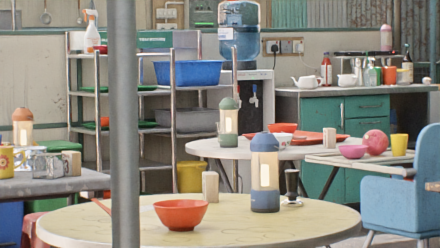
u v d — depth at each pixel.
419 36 9.711
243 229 2.474
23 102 6.413
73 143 6.220
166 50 6.846
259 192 2.699
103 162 6.553
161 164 6.402
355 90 6.916
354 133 6.968
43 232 2.495
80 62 6.564
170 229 2.470
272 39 7.210
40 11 10.230
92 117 6.630
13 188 3.309
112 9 1.718
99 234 2.436
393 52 7.504
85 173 3.569
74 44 6.492
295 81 6.884
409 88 7.124
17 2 10.117
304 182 6.803
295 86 7.326
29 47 6.412
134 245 1.747
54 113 6.510
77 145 6.165
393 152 3.966
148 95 6.803
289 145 4.408
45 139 6.492
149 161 6.571
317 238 2.371
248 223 2.553
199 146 4.420
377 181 3.682
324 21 10.478
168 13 10.805
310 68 7.376
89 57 6.160
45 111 6.482
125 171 1.733
